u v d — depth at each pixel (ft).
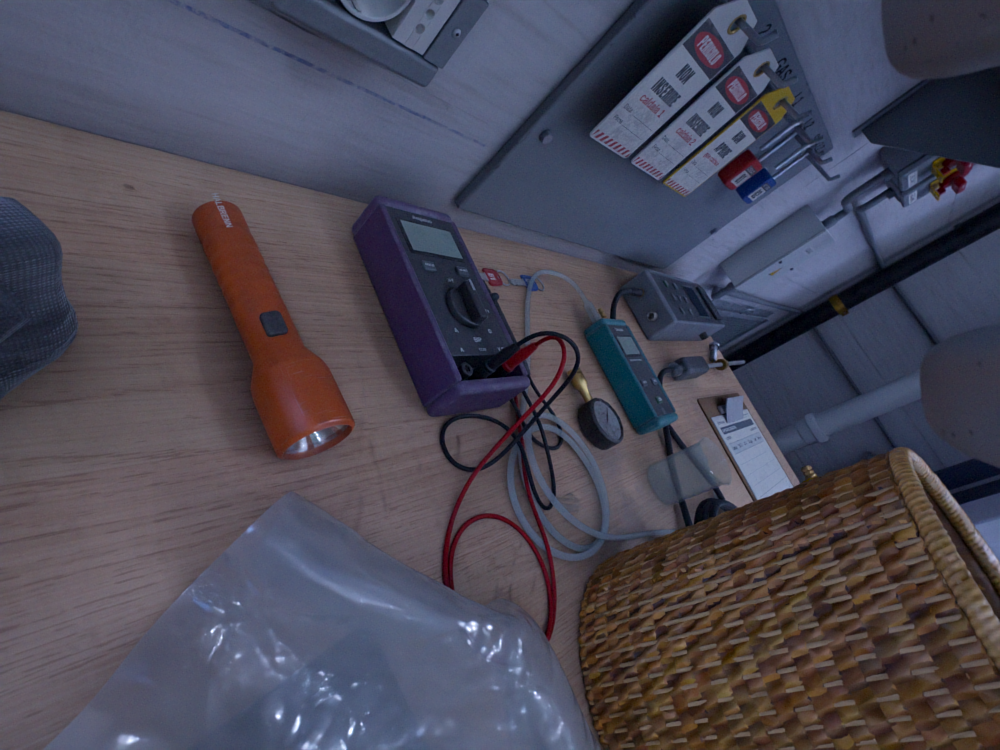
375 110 1.289
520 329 1.821
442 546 1.125
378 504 1.067
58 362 0.802
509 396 1.418
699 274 3.695
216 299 1.048
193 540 0.806
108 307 0.894
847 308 6.742
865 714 0.833
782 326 7.203
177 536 0.794
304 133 1.263
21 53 0.883
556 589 1.298
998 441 0.232
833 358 7.303
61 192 0.939
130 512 0.768
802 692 0.890
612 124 1.507
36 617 0.646
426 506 1.149
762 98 1.729
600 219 2.225
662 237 2.693
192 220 1.059
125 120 1.056
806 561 0.965
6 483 0.690
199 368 0.951
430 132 1.430
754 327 6.491
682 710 1.026
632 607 1.193
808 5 1.614
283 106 1.175
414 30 0.988
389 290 1.348
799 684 0.896
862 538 0.911
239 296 0.988
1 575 0.644
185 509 0.820
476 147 1.560
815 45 1.817
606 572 1.358
